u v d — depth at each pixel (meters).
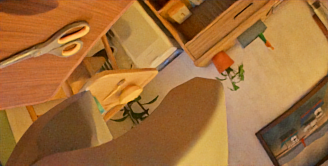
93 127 0.133
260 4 0.982
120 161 0.060
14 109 0.853
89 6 0.313
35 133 0.086
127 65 1.677
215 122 0.076
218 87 0.101
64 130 0.106
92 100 0.145
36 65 0.343
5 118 0.651
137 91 0.910
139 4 1.283
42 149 0.081
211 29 1.107
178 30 1.408
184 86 0.105
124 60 1.684
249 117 1.341
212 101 0.084
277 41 1.220
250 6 1.007
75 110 0.117
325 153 1.097
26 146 0.077
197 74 1.463
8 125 0.652
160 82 1.577
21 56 0.277
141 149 0.063
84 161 0.063
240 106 1.362
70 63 0.427
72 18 0.310
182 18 1.357
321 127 1.114
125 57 1.631
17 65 0.299
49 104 1.088
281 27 1.197
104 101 0.834
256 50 1.286
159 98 1.591
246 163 1.366
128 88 0.832
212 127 0.072
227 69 1.214
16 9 0.206
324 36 1.063
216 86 0.101
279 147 1.255
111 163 0.060
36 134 0.085
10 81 0.315
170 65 1.535
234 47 1.344
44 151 0.083
